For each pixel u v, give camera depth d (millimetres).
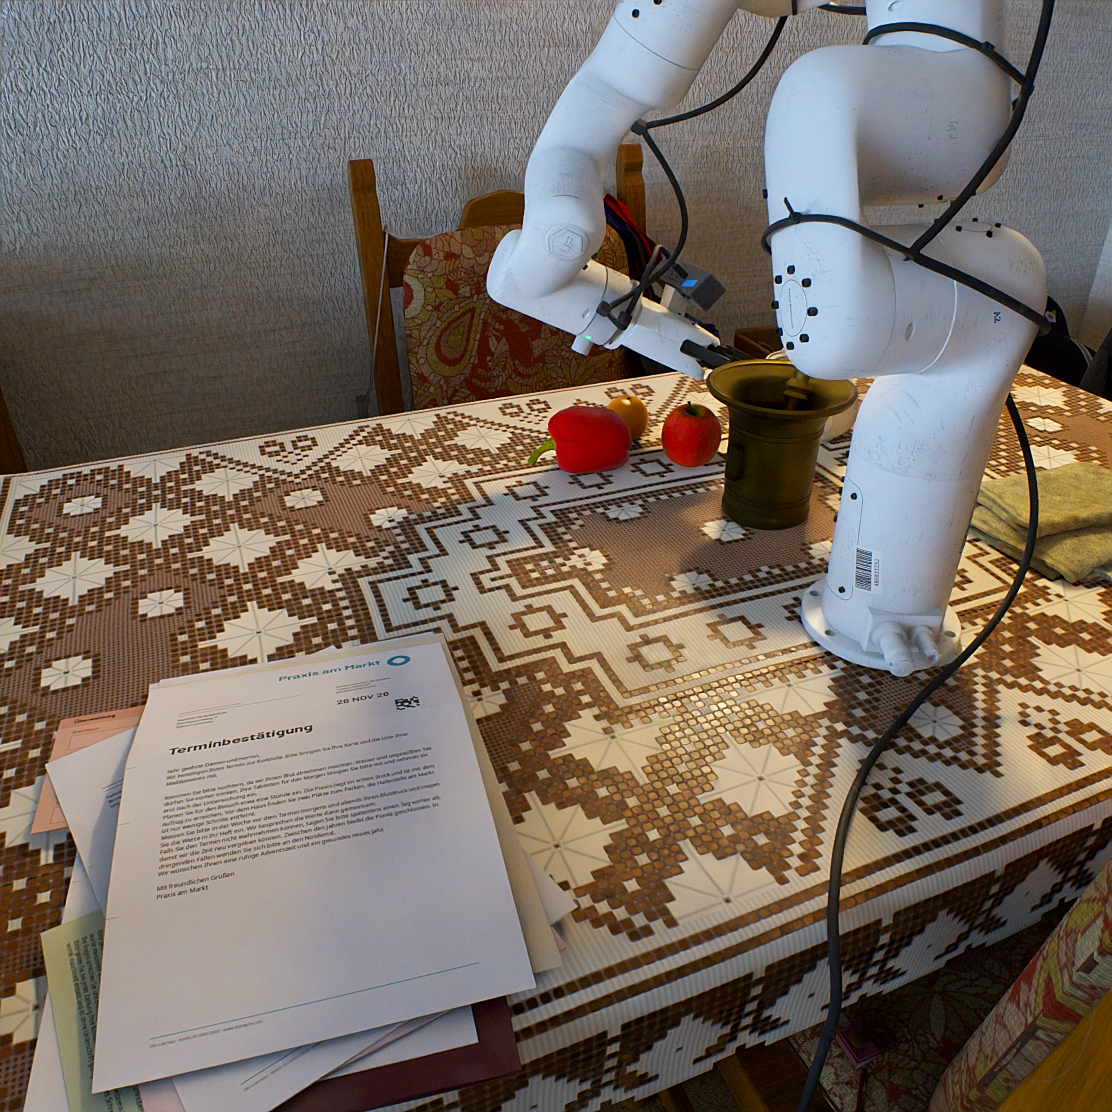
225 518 869
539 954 453
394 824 504
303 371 1502
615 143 849
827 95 501
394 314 1514
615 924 484
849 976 511
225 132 1281
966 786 565
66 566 792
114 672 667
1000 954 755
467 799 520
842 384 822
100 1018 414
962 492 608
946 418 578
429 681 615
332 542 829
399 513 876
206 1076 400
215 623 720
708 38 687
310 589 763
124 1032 410
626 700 641
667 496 908
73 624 719
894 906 498
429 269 1307
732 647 695
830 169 506
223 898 464
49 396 1364
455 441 1020
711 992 473
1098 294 2118
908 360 549
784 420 767
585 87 787
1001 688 650
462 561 801
